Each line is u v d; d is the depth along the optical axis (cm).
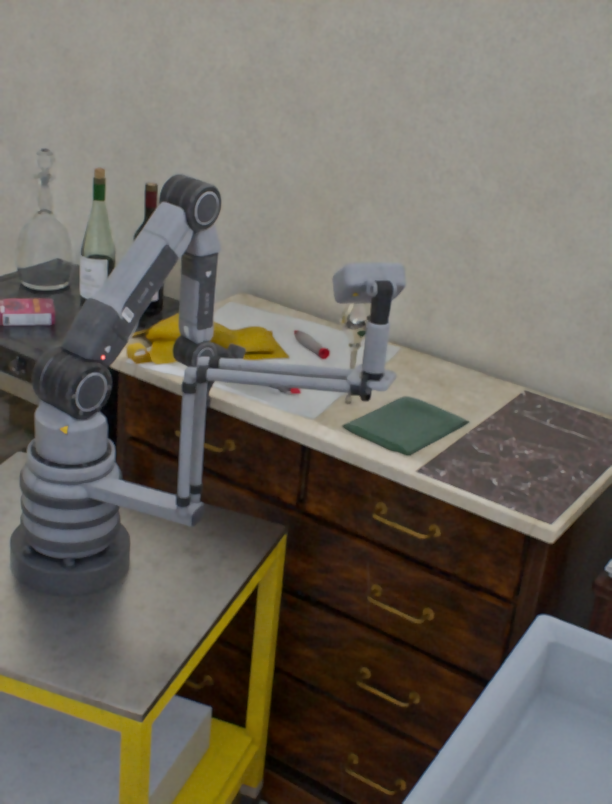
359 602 225.0
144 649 187.2
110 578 200.7
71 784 212.3
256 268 275.6
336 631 230.6
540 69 223.1
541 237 233.4
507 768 139.1
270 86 258.1
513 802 134.2
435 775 123.3
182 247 197.7
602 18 213.8
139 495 191.2
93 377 188.9
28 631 188.5
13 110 304.2
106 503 196.9
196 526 220.9
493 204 237.0
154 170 283.9
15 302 267.0
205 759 235.3
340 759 240.8
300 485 225.7
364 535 219.3
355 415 224.8
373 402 230.6
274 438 224.3
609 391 235.3
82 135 293.5
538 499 201.9
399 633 221.8
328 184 257.5
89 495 193.4
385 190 249.9
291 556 231.2
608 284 228.6
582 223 227.8
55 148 300.0
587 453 219.1
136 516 222.1
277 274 272.7
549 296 236.3
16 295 279.1
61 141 298.1
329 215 259.8
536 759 140.9
